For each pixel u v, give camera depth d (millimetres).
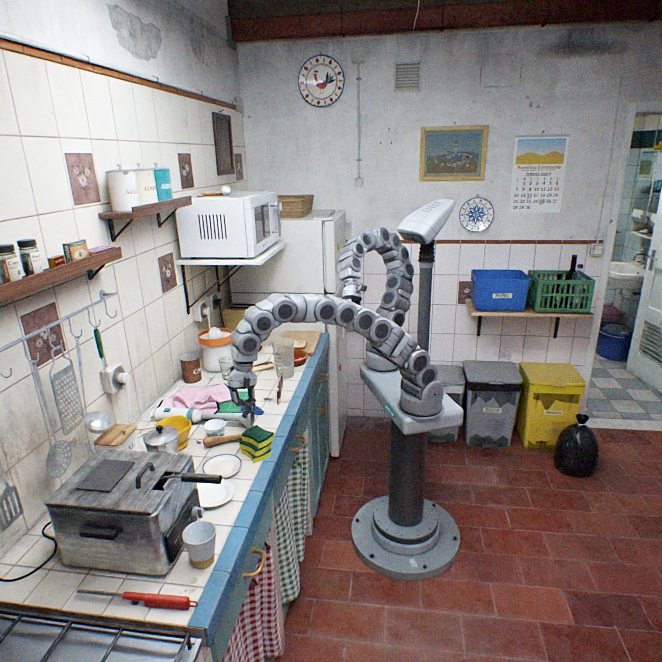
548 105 2693
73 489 1140
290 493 2032
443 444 3179
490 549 2321
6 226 1198
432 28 2551
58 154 1374
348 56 2751
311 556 2310
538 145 2764
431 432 3183
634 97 2619
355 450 3140
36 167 1291
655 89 2591
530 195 2857
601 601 2028
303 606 2050
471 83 2710
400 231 1901
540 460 2984
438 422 1870
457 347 3262
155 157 1920
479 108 2748
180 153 2136
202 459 1587
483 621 1960
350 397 3508
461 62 2681
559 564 2222
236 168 2865
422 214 1856
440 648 1856
